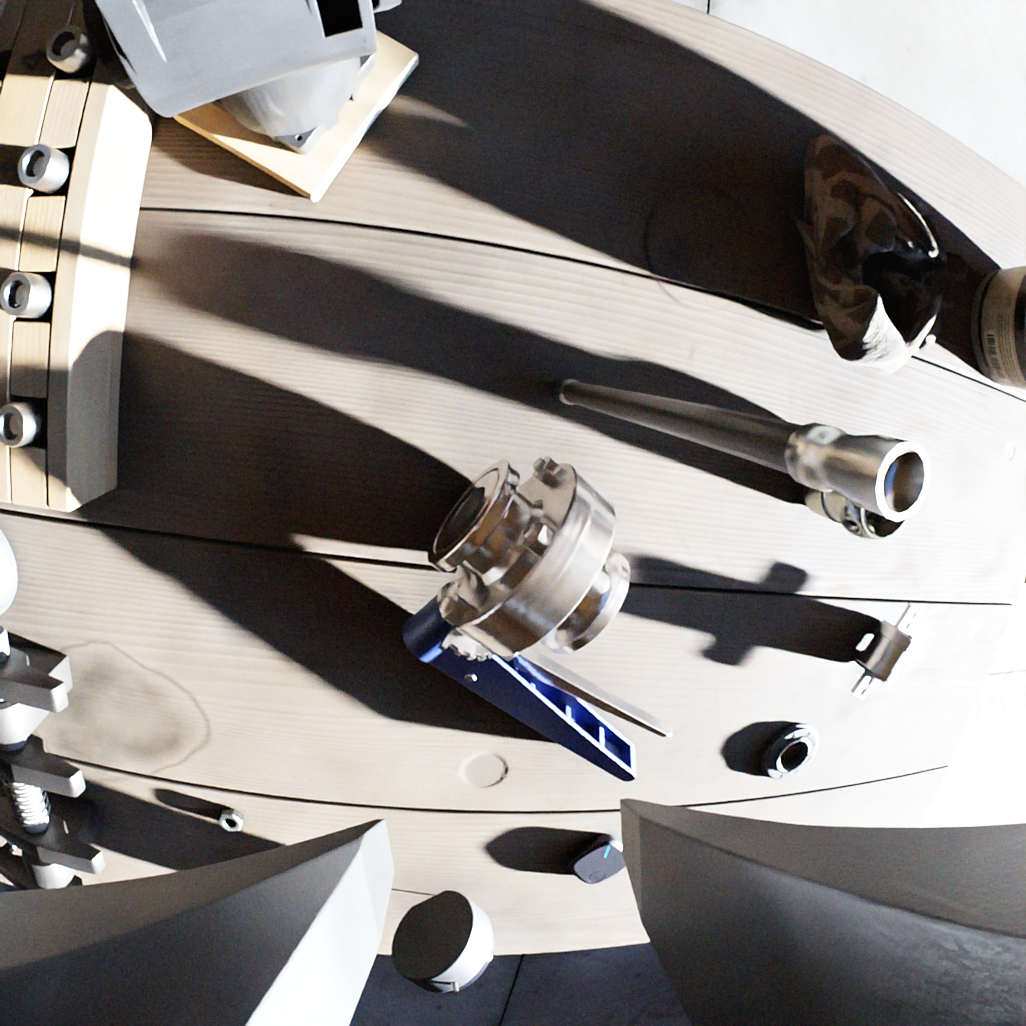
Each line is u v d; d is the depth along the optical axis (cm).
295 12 10.5
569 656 29.5
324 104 19.0
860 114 24.8
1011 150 107.5
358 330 24.5
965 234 27.3
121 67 10.9
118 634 26.0
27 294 16.9
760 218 25.6
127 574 25.4
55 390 18.9
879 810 37.5
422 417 25.7
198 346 23.6
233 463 25.0
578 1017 157.9
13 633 25.1
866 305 23.2
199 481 24.9
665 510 28.4
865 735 34.8
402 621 27.8
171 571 25.7
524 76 22.7
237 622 26.7
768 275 26.3
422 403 25.6
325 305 24.0
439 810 31.0
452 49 22.0
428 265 24.2
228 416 24.5
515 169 23.7
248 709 27.9
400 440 25.8
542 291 25.1
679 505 28.4
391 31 21.4
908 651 29.8
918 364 28.7
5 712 20.3
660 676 30.7
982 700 149.6
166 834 29.1
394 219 23.6
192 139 21.3
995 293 26.4
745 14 93.3
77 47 14.9
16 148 16.3
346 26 14.2
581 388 21.8
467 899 30.1
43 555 24.5
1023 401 30.7
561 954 146.0
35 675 20.4
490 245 24.4
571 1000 154.0
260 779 28.9
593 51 22.7
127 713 27.0
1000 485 31.8
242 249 22.9
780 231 25.9
